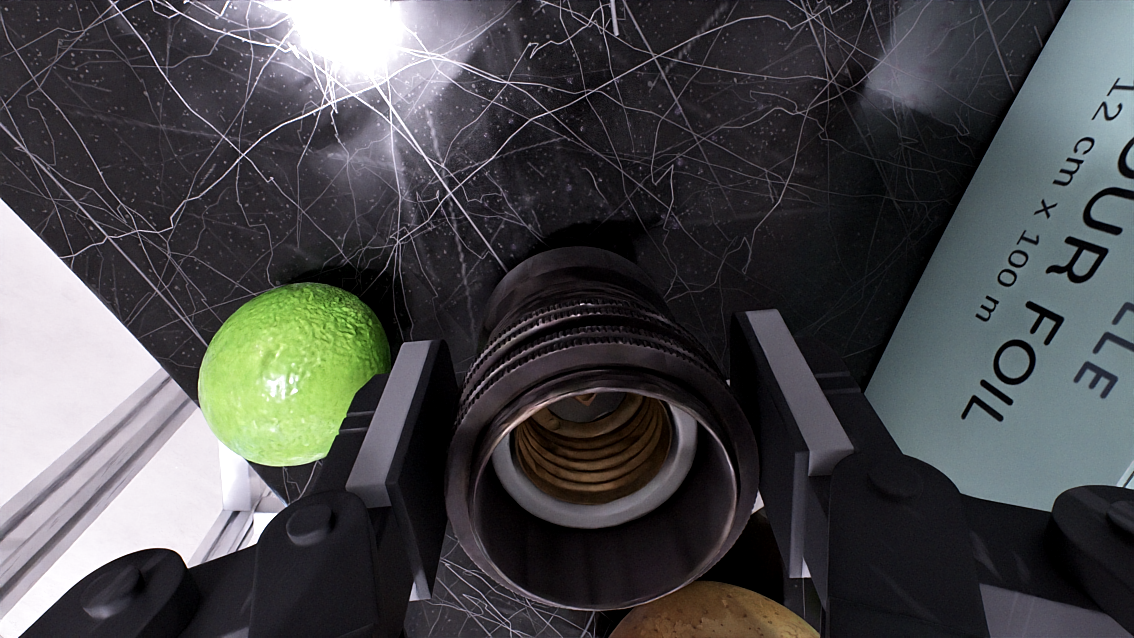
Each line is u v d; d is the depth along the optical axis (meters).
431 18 0.149
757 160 0.164
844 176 0.167
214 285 0.170
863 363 0.187
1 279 0.983
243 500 0.978
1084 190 0.139
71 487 0.587
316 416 0.145
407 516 0.091
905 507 0.075
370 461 0.092
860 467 0.080
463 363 0.181
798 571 0.095
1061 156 0.145
